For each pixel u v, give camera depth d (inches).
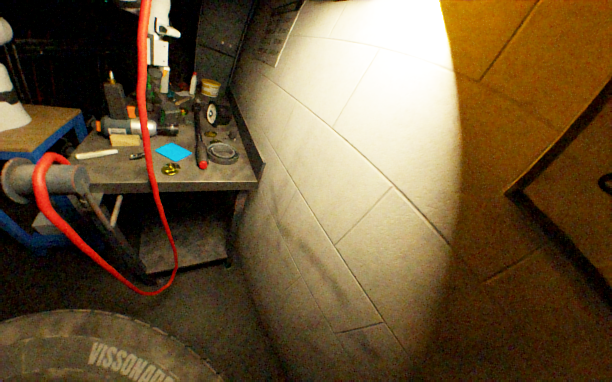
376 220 11.15
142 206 36.60
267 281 27.16
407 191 9.45
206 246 33.85
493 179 5.99
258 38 29.78
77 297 15.24
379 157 10.77
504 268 5.50
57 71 39.65
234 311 32.96
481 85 5.84
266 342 31.03
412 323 8.89
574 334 2.72
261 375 25.05
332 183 14.19
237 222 27.74
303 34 16.69
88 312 5.97
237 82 41.77
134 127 13.70
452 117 7.18
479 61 5.65
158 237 28.34
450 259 7.53
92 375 3.85
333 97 13.59
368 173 11.50
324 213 15.10
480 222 6.47
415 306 8.85
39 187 3.60
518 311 4.73
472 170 6.71
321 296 15.95
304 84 16.72
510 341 4.69
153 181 12.63
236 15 33.16
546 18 2.94
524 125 4.74
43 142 9.20
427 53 7.53
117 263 24.22
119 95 10.86
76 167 5.41
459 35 6.01
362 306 12.05
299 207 18.07
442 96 7.39
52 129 10.33
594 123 2.49
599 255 2.45
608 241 2.25
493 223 6.01
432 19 6.80
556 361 2.93
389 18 8.80
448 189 7.67
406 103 9.01
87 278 18.34
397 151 9.79
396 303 9.87
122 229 29.31
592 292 2.58
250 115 30.57
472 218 6.77
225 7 30.16
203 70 39.94
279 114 21.07
